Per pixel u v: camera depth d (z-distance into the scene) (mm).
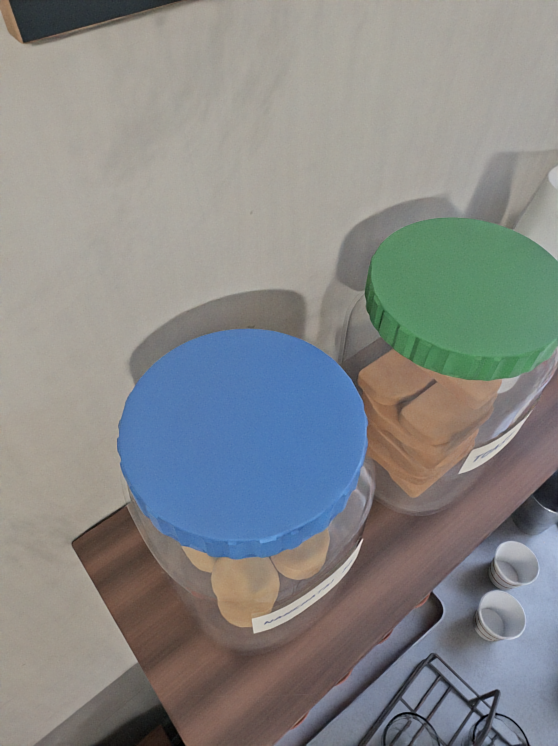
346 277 458
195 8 234
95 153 246
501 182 533
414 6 314
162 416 273
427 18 327
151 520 254
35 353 297
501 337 307
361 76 322
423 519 451
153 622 401
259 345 302
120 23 219
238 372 290
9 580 422
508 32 387
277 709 369
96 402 355
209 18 241
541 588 816
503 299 325
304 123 317
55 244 263
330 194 374
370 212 419
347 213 401
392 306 321
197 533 237
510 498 463
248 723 364
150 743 944
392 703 719
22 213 242
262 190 329
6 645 486
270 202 340
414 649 764
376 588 417
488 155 482
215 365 293
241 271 365
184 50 243
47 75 214
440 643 769
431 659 731
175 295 339
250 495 247
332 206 384
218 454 260
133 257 298
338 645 393
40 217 249
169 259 316
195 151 280
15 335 281
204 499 246
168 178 280
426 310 319
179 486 250
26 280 265
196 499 246
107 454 400
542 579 823
